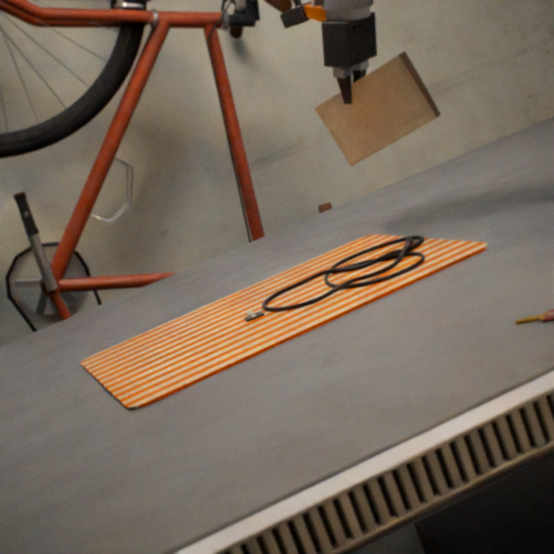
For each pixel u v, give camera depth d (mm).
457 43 2643
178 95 2469
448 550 1494
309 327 1224
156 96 2456
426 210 1684
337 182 2593
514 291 1082
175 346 1379
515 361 886
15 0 2060
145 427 1090
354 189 2606
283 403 1002
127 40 2181
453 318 1068
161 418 1100
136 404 1173
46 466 1084
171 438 1023
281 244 1870
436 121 2648
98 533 852
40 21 2160
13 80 2367
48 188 2410
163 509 851
